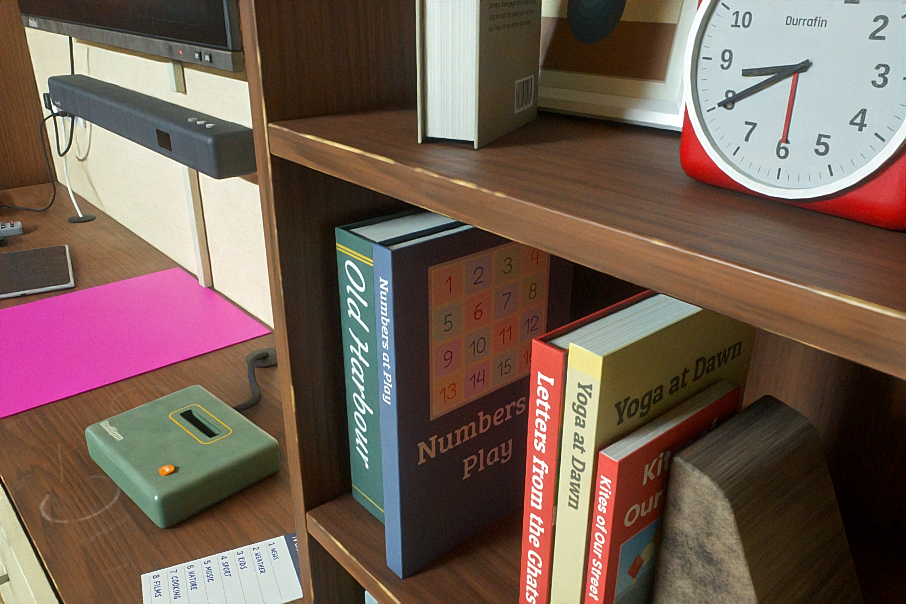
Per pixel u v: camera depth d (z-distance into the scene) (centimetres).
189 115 111.0
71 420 97.1
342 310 47.9
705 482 34.4
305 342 48.3
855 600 39.1
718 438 36.9
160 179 144.6
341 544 49.7
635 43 39.9
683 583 37.1
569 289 49.0
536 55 40.9
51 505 81.7
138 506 81.6
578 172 31.7
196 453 82.6
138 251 155.0
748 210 26.7
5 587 109.8
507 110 38.2
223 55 88.1
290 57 41.5
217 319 124.5
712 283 22.6
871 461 50.7
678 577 37.3
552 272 47.3
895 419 48.7
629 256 24.8
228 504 82.0
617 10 40.5
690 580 36.7
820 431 52.9
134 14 105.9
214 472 80.2
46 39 178.9
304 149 39.2
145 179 151.3
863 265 21.8
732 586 34.8
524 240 28.4
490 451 48.8
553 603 39.7
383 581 46.7
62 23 132.8
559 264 47.5
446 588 46.2
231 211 122.9
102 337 118.3
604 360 32.4
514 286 45.2
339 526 51.3
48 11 137.4
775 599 35.0
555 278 47.7
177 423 88.1
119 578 72.0
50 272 141.8
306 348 48.5
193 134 101.4
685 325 36.2
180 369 109.5
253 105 42.3
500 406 48.0
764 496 35.5
